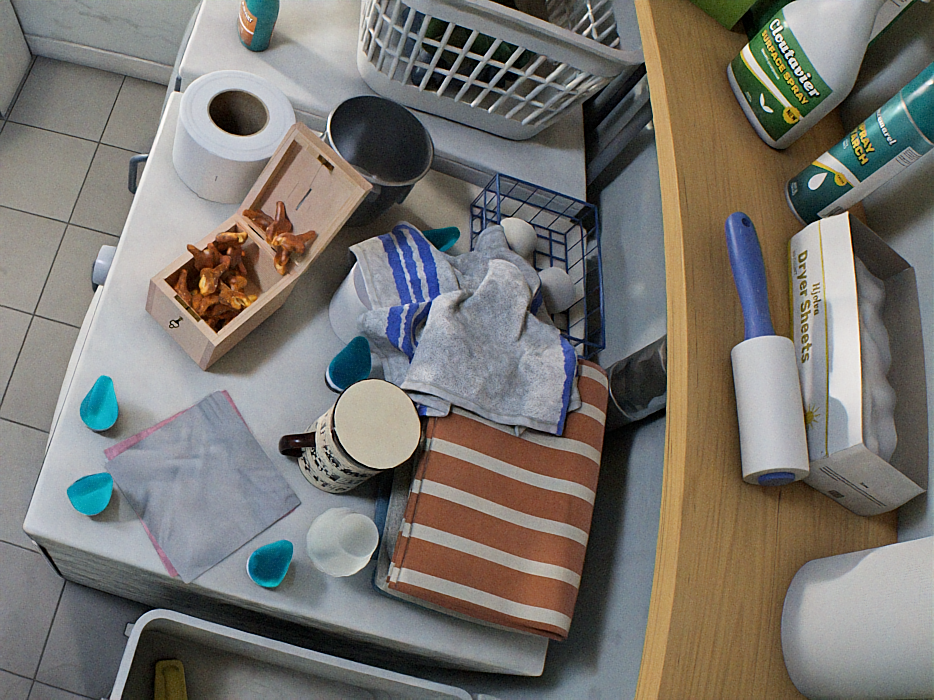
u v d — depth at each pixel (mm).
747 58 499
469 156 1018
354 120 917
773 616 391
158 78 2208
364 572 840
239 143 888
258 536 853
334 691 1204
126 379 909
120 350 920
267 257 871
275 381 909
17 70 2192
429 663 1046
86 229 2073
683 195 489
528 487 732
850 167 413
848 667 321
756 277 429
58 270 2034
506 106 1043
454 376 749
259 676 1213
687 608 395
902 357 400
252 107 933
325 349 922
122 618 1766
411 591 703
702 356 448
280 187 835
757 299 426
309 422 894
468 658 812
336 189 782
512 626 692
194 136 892
